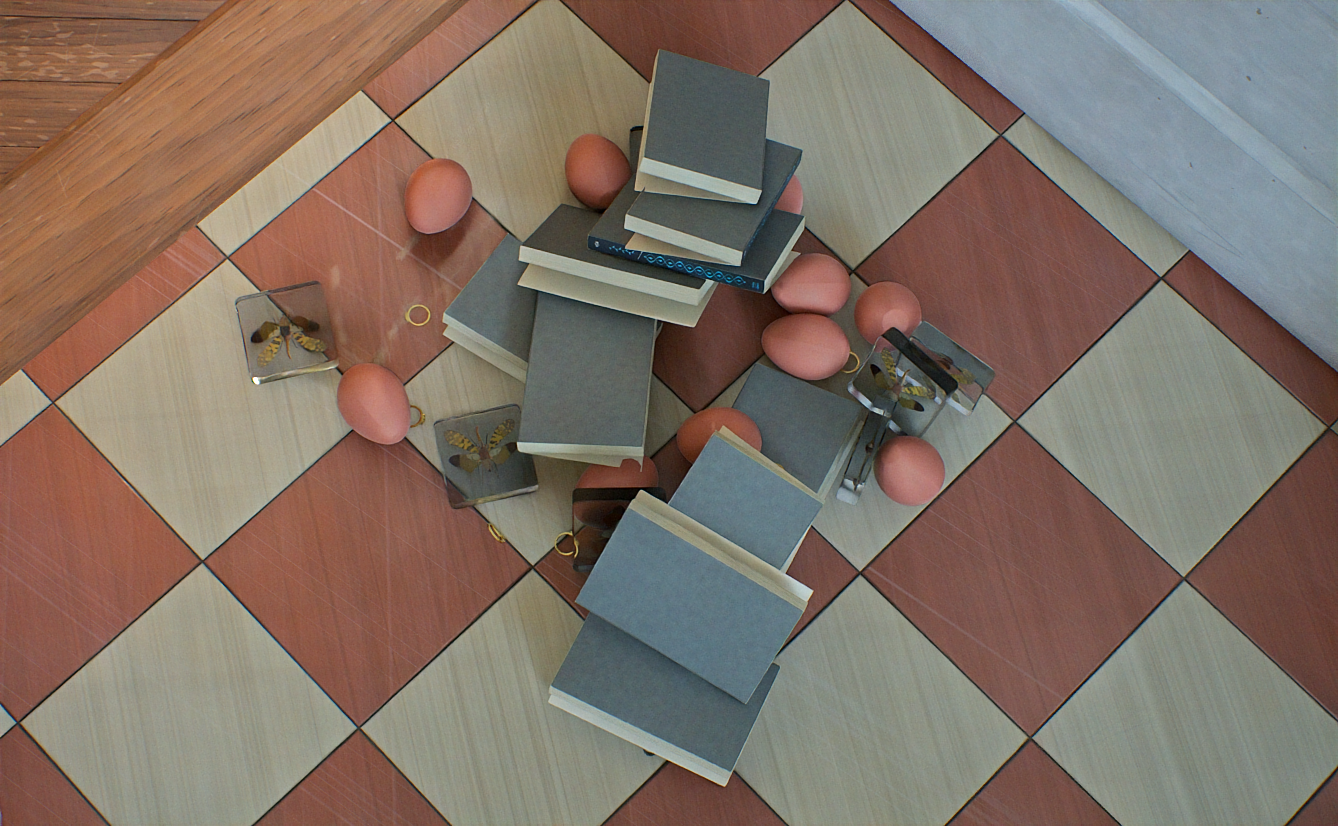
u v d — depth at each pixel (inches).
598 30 80.45
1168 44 70.62
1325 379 76.80
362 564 73.19
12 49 79.26
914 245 77.95
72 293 75.89
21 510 73.39
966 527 74.43
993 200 78.67
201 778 70.55
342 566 73.14
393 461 74.46
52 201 77.05
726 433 70.29
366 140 78.56
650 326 73.99
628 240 73.76
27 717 71.02
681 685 70.32
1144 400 76.25
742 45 80.45
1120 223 78.55
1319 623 73.74
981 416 75.82
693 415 73.26
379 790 70.65
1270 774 71.91
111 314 75.90
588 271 73.55
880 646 72.89
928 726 72.03
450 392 75.39
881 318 74.04
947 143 79.38
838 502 74.56
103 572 72.76
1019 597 73.66
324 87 78.98
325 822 70.23
